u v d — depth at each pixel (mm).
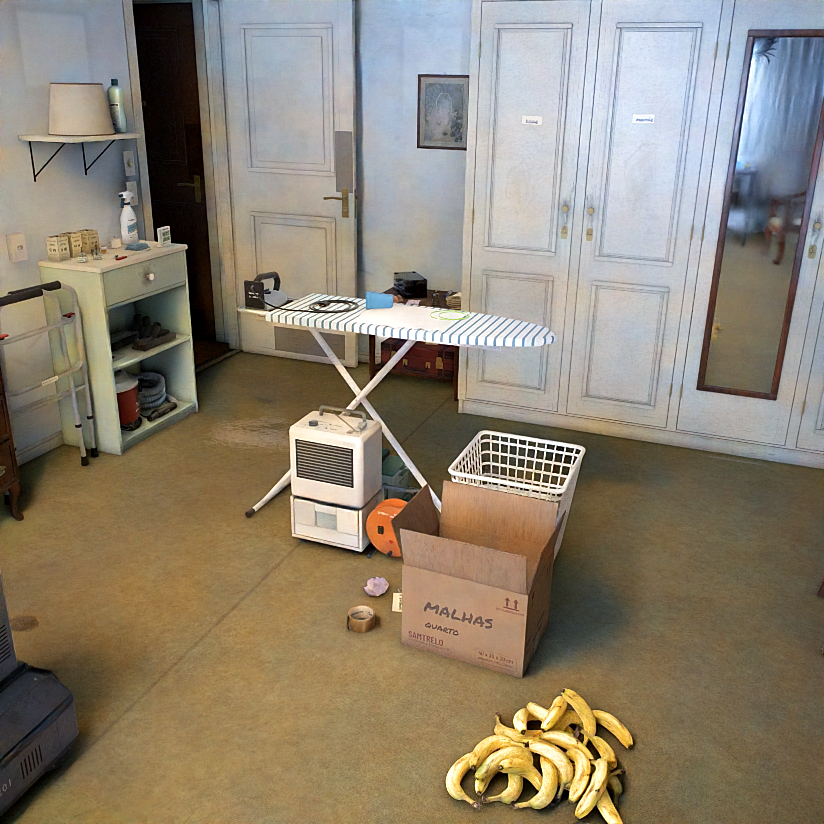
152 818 2054
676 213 3810
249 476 3822
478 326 2995
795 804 2123
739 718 2408
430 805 2103
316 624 2794
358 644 2698
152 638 2712
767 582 3069
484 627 2549
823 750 2297
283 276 5227
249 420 4446
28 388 3486
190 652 2648
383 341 4903
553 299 4163
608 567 3149
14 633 2725
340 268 5070
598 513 3542
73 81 3868
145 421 4261
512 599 2475
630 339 4083
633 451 4144
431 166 4810
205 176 5367
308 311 3139
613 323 4088
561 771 2135
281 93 4834
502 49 3863
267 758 2241
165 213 5578
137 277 3931
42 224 3820
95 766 2206
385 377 5120
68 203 3947
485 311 4310
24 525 3378
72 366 3939
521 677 2554
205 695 2465
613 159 3841
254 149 5022
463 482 2939
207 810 2079
